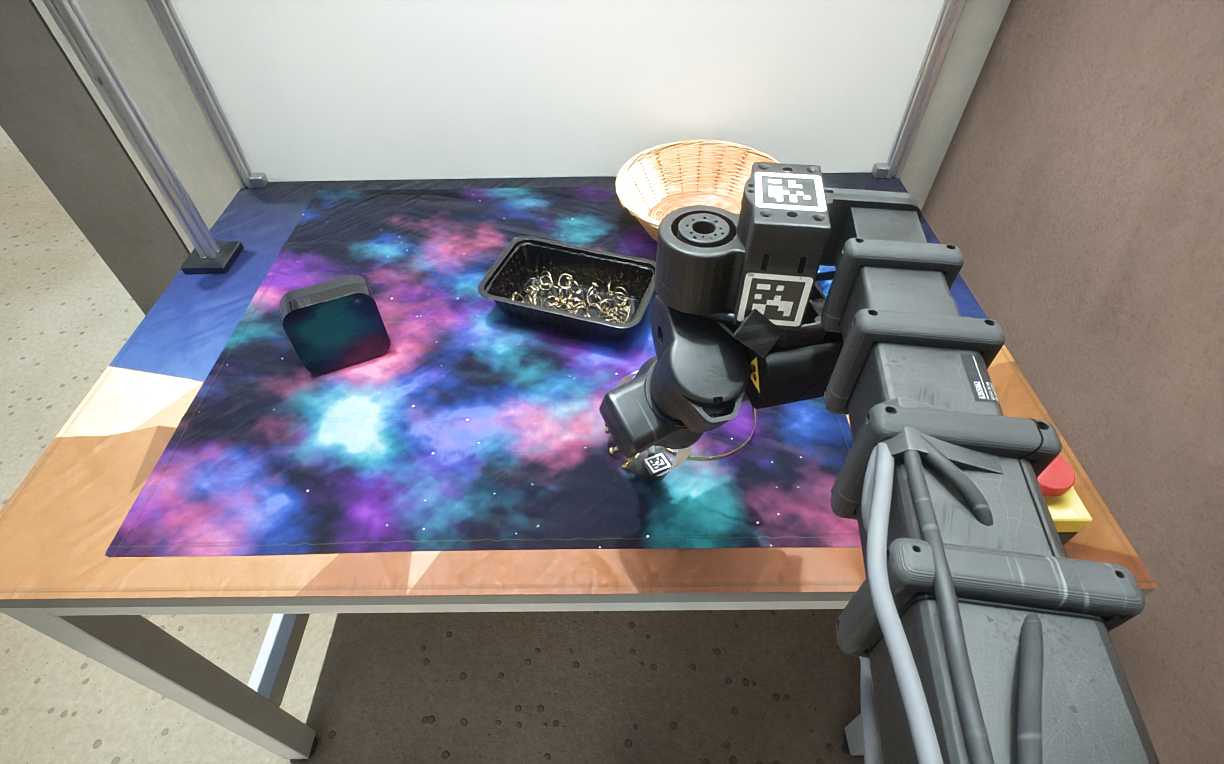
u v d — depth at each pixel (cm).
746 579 53.0
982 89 93.7
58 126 104.7
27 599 53.0
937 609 15.3
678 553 54.7
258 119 91.6
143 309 135.9
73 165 110.1
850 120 91.9
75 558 55.3
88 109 102.4
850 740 105.9
